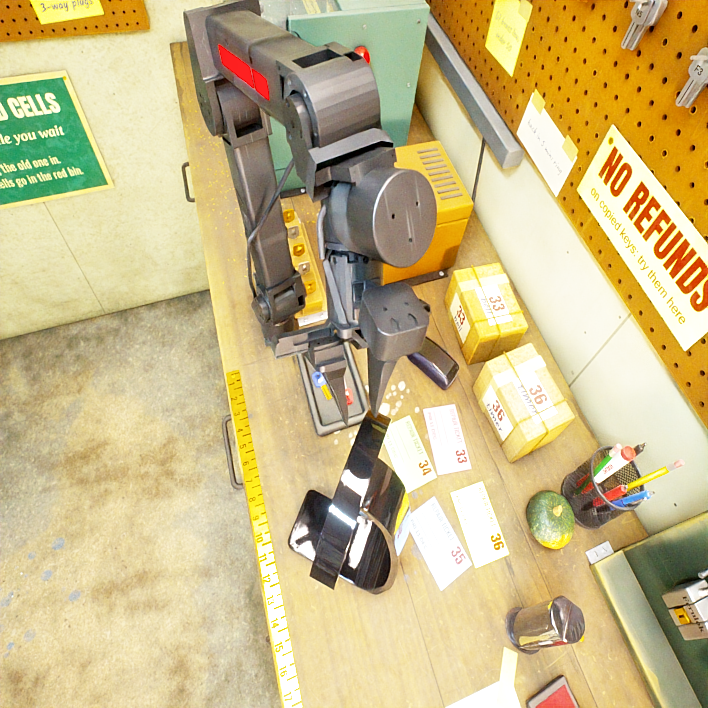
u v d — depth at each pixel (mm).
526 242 880
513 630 619
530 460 757
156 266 1790
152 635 1368
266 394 765
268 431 735
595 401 781
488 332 772
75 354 1776
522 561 679
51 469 1564
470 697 591
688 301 561
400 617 628
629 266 635
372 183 329
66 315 1803
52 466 1569
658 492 688
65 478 1555
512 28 771
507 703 592
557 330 842
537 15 712
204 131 1065
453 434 763
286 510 680
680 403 624
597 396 774
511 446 730
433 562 664
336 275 400
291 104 345
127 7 1138
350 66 349
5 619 1350
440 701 586
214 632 1388
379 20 796
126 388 1731
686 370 584
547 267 835
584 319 770
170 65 1284
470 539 685
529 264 884
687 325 568
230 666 1351
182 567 1463
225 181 993
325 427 733
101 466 1586
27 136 1277
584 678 615
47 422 1639
